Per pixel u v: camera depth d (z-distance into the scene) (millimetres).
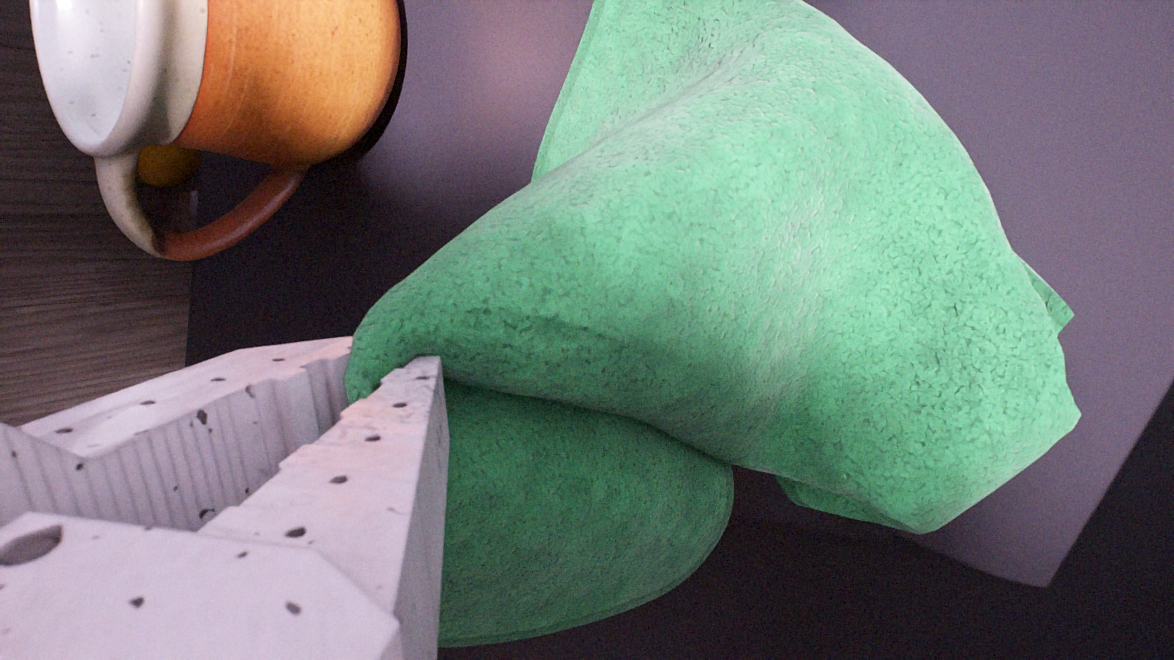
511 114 245
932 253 155
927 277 156
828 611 193
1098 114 144
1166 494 144
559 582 154
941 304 155
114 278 802
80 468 81
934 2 161
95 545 58
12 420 555
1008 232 157
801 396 171
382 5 247
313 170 326
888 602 182
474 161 259
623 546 161
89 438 87
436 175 273
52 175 890
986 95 156
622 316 127
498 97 248
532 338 120
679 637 225
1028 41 151
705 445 165
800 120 142
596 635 247
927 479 153
